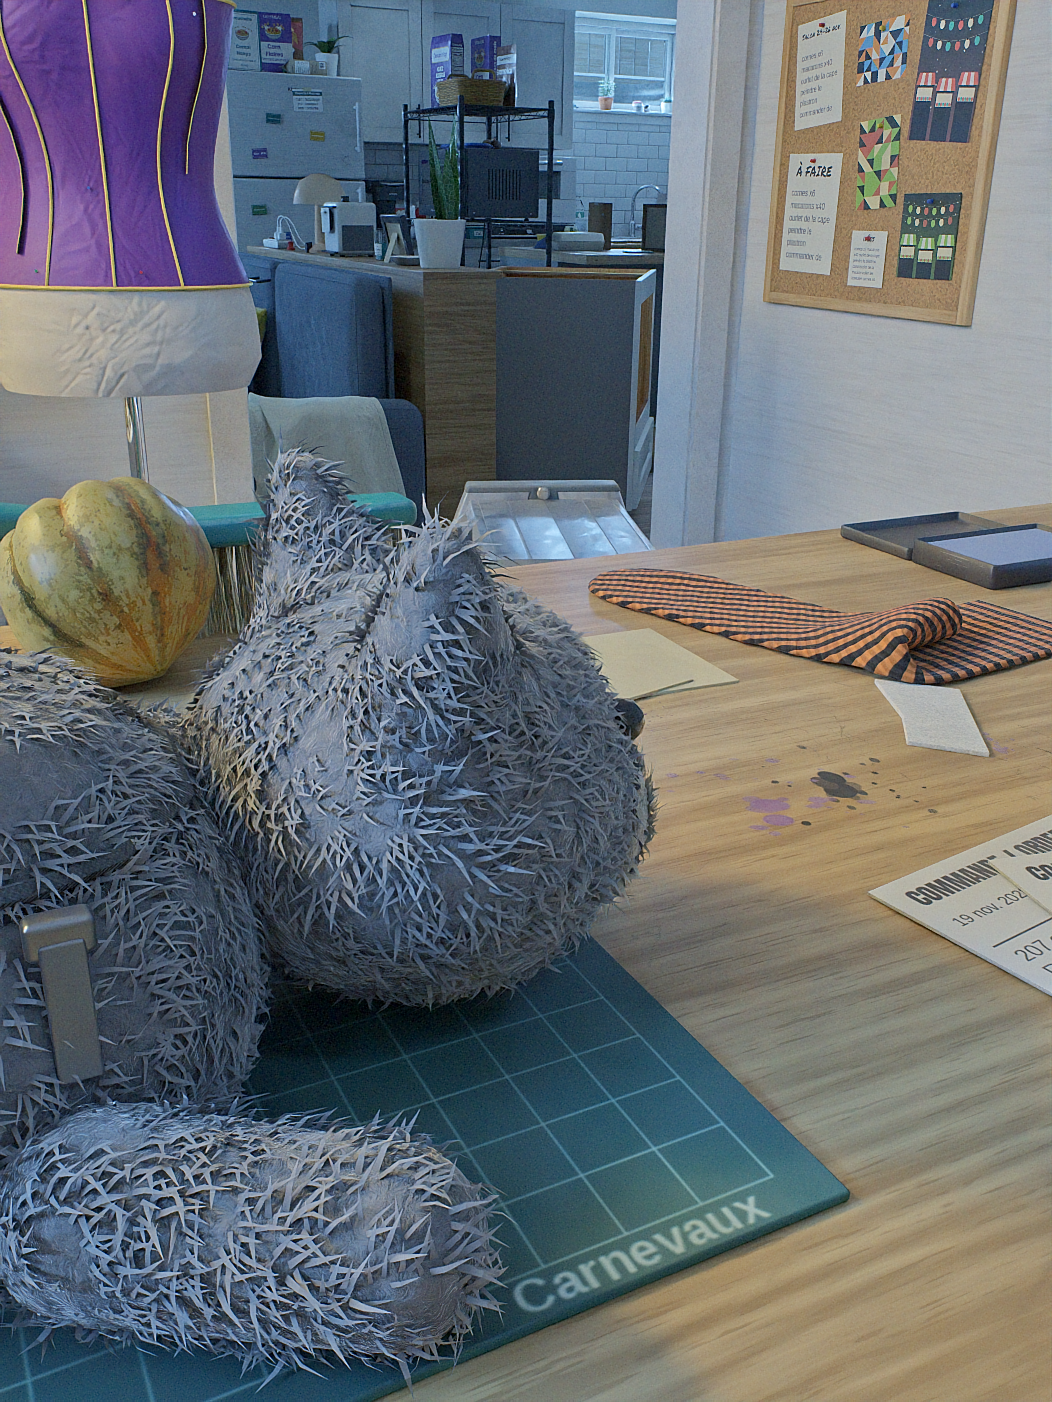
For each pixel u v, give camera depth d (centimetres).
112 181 160.8
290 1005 35.4
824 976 37.7
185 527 57.1
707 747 53.5
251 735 31.2
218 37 161.0
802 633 65.8
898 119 206.4
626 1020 35.0
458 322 353.5
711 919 40.6
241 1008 29.4
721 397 257.0
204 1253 23.3
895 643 60.2
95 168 159.8
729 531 269.0
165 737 32.8
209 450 216.2
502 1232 27.8
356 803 29.5
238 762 31.2
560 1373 24.8
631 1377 24.8
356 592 33.8
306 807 29.9
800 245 232.7
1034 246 187.6
